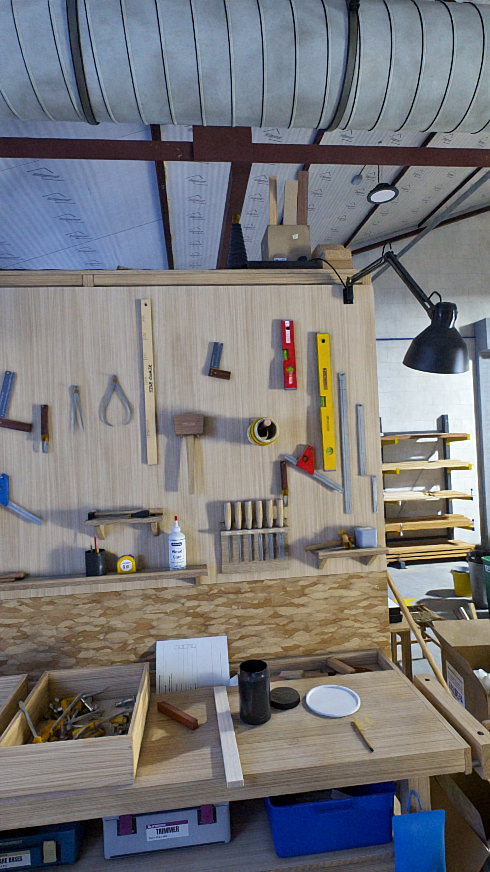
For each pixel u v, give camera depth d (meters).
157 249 4.714
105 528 1.957
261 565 2.012
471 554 5.076
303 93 1.558
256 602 2.019
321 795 1.614
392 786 1.488
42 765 1.287
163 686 1.873
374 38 1.489
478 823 1.600
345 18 1.473
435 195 6.108
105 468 1.961
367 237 6.854
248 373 2.032
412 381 7.084
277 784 1.334
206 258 5.423
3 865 1.414
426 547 6.562
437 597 5.200
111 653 1.951
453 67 1.544
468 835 1.636
